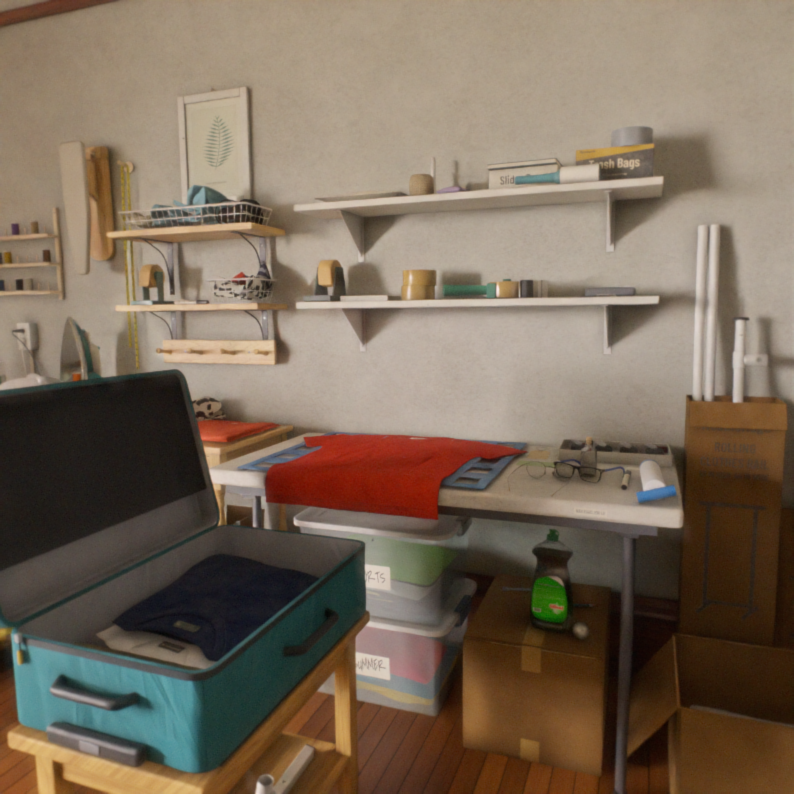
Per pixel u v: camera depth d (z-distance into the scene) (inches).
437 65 83.93
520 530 87.01
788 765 52.44
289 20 90.33
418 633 73.38
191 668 43.54
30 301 112.90
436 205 80.52
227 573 57.23
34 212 110.33
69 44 103.86
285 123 92.30
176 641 48.91
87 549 53.93
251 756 46.34
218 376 101.06
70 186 100.26
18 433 48.59
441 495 62.59
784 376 74.19
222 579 56.07
